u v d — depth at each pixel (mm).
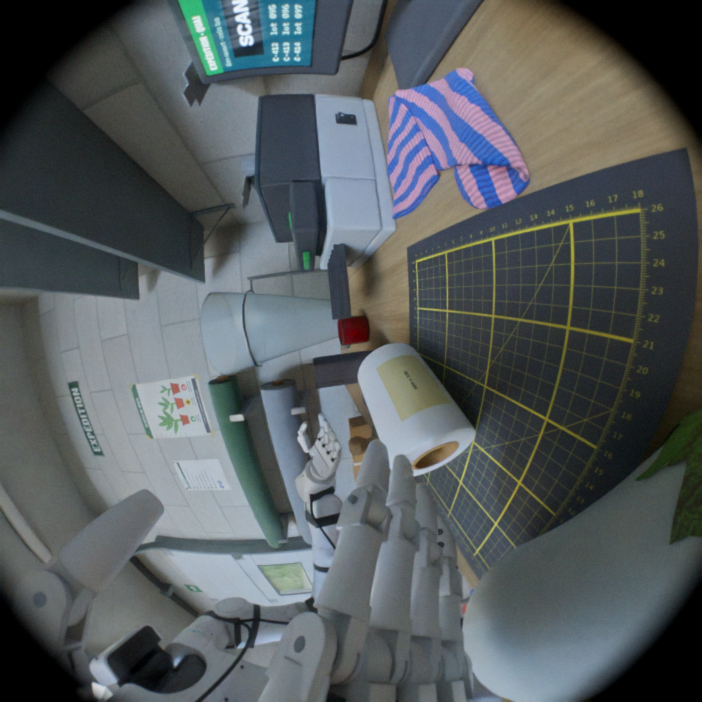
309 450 474
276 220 271
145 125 162
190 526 886
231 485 888
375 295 341
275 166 179
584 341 58
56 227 112
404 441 127
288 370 844
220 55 62
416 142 125
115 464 731
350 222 209
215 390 653
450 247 139
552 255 66
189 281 695
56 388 576
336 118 173
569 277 60
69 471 646
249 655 961
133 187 248
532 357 88
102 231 202
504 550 95
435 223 152
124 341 665
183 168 318
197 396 783
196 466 833
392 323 288
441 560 60
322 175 192
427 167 127
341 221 207
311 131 175
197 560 844
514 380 102
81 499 669
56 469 558
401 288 243
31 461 400
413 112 113
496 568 58
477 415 137
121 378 686
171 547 796
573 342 64
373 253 317
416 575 53
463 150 78
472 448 142
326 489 482
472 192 95
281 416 704
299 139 175
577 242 52
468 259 124
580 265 54
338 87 205
